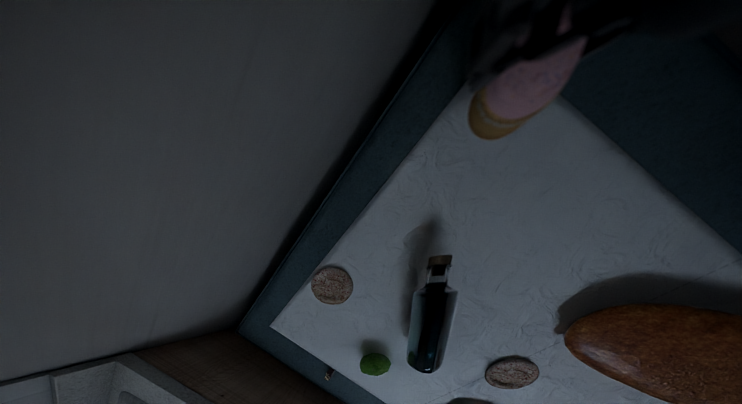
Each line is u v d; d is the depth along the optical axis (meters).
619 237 0.251
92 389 0.354
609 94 0.204
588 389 0.348
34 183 0.146
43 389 0.291
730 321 0.223
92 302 0.246
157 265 0.265
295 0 0.162
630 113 0.207
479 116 0.177
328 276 0.354
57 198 0.160
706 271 0.247
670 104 0.199
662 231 0.240
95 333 0.284
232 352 0.508
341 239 0.330
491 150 0.242
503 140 0.236
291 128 0.242
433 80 0.228
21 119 0.124
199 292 0.365
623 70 0.196
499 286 0.307
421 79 0.230
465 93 0.226
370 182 0.286
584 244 0.262
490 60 0.122
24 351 0.237
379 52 0.241
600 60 0.197
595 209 0.245
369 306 0.373
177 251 0.269
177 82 0.154
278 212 0.340
